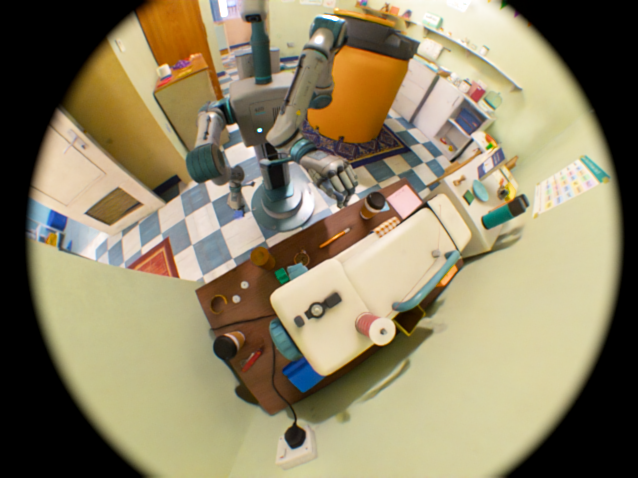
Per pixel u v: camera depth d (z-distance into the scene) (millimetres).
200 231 1206
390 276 228
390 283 225
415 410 193
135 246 1054
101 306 155
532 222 375
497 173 695
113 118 445
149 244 1090
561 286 138
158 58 649
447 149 1899
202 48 860
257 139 578
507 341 178
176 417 165
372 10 1205
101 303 158
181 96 808
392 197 631
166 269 1059
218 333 407
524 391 82
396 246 244
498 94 920
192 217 1230
